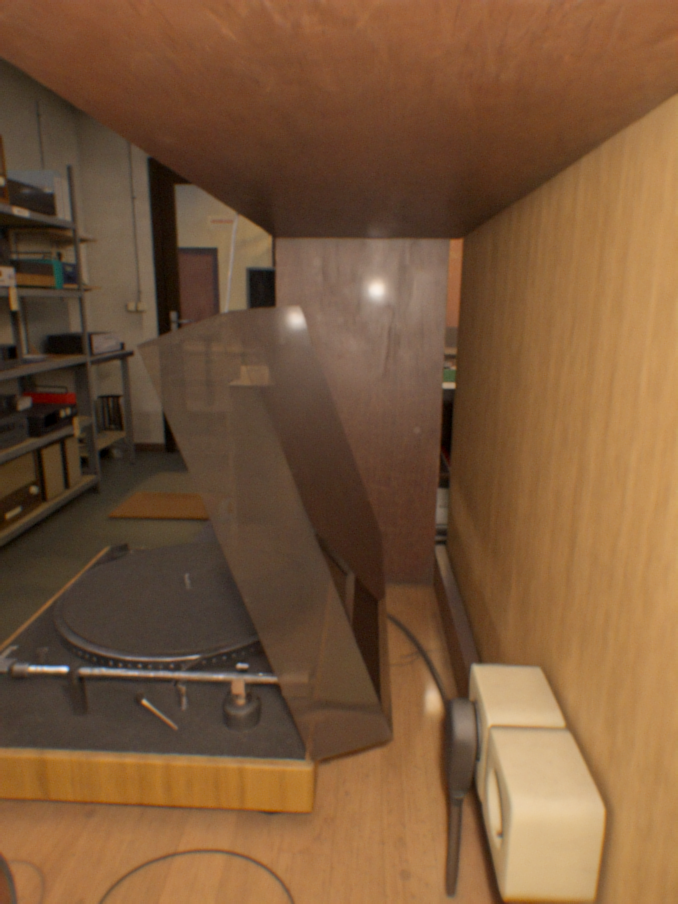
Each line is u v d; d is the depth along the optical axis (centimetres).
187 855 49.3
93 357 383.1
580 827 31.3
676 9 18.0
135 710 56.5
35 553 299.6
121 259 464.3
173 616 68.8
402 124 30.0
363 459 92.2
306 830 51.7
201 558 84.3
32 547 306.7
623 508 30.6
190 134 32.1
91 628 66.1
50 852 49.5
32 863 48.5
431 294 86.0
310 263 85.8
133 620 67.9
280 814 53.3
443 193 49.1
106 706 57.1
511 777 33.0
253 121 29.7
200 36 20.1
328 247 85.2
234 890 46.4
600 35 19.8
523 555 49.6
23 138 377.0
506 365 57.1
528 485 48.5
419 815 53.3
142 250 461.9
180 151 35.8
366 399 90.0
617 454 31.4
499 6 17.9
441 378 88.7
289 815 53.2
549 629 42.3
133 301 471.4
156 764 50.5
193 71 23.2
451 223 68.1
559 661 40.0
